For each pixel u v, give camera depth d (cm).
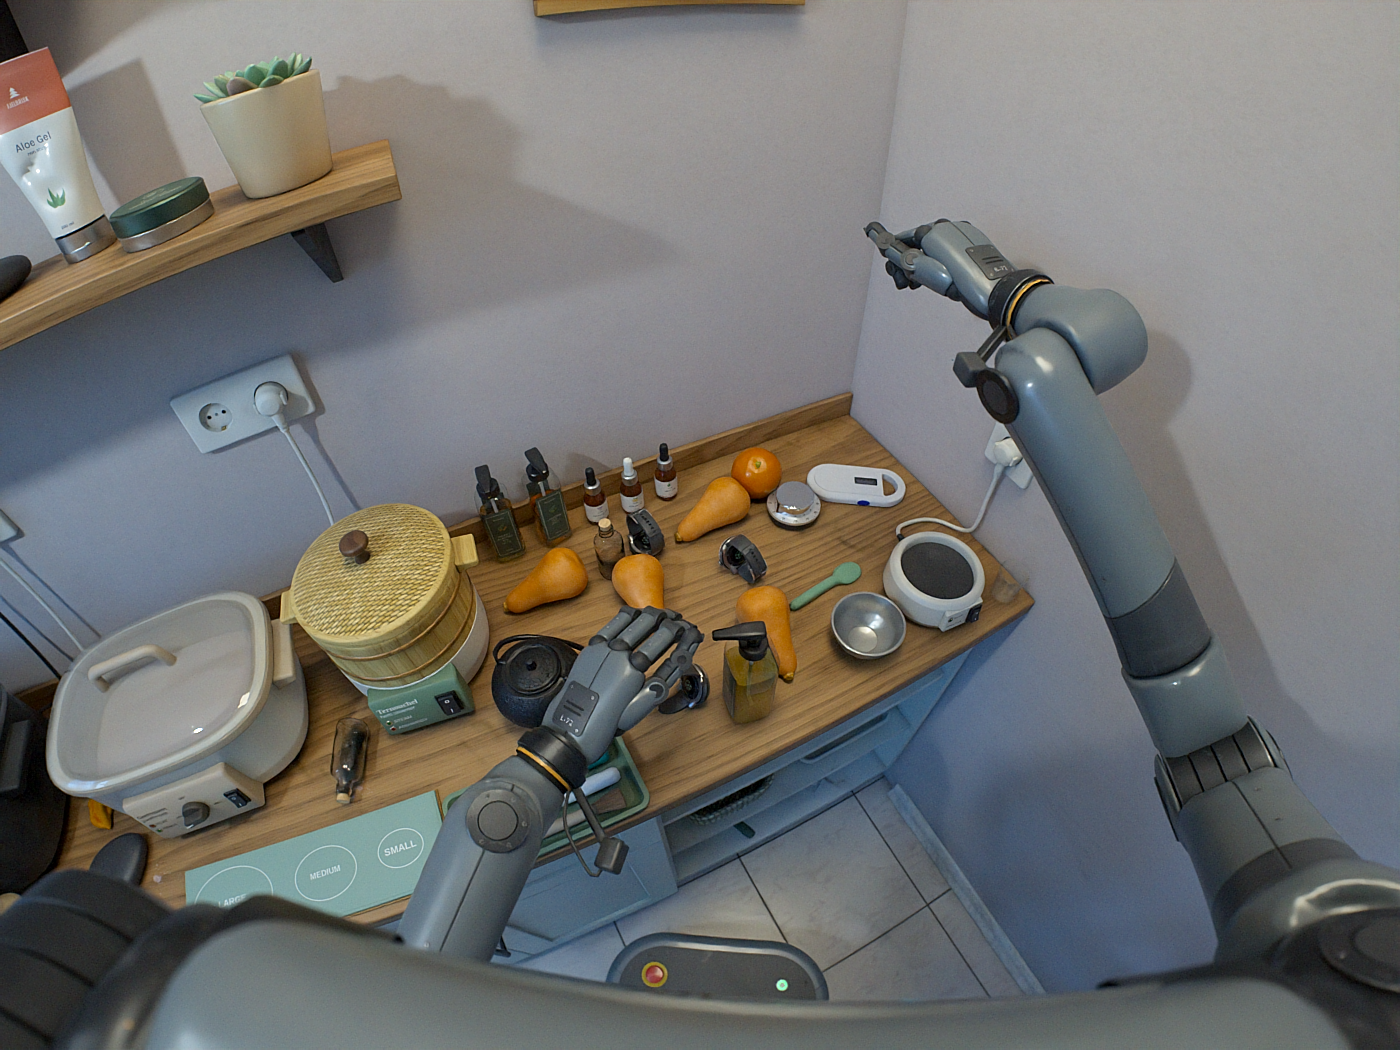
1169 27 37.4
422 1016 9.2
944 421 87.3
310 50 40.4
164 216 33.5
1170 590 35.3
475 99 50.6
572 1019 9.8
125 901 13.6
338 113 45.4
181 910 13.1
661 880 102.5
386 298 60.0
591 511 88.6
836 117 68.9
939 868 128.6
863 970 114.2
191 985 8.6
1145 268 50.4
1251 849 22.2
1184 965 66.1
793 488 90.4
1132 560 36.0
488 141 54.1
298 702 63.8
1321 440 39.6
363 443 70.0
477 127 52.6
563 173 60.0
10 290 32.3
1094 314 37.3
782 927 121.8
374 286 58.4
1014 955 109.8
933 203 72.8
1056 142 53.3
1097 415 36.6
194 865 53.8
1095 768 77.7
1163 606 35.3
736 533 89.9
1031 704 88.0
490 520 79.2
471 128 52.4
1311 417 39.9
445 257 60.3
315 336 58.5
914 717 117.4
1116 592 37.2
